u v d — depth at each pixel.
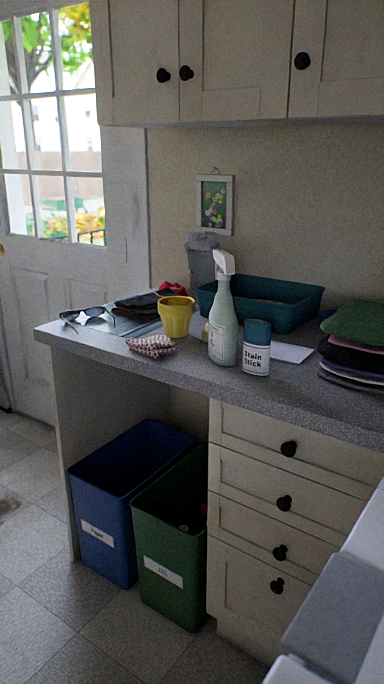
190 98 1.270
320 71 1.072
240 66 1.178
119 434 1.862
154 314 1.533
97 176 1.972
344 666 0.500
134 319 1.524
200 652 1.485
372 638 0.529
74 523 1.760
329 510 1.091
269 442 1.131
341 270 1.503
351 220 1.442
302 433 1.063
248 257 1.676
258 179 1.572
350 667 0.499
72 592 1.687
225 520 1.291
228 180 1.613
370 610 0.561
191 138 1.669
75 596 1.672
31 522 2.003
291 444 1.060
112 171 1.911
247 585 1.315
